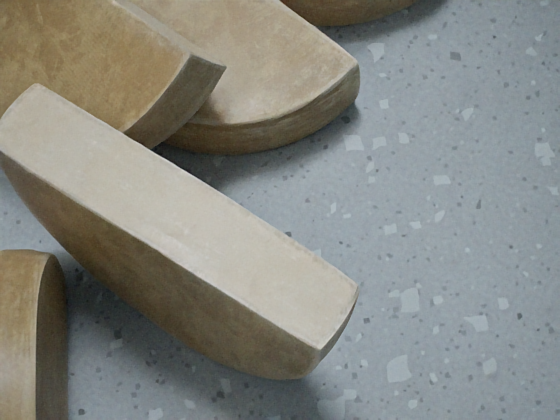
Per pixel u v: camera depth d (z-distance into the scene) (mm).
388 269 527
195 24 546
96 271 504
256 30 543
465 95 563
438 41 575
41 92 481
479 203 540
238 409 502
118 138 473
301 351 446
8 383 432
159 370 509
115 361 511
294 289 448
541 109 559
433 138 553
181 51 492
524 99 562
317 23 574
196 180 466
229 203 462
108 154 470
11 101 524
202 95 509
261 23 545
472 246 531
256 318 447
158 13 549
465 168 547
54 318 484
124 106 501
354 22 575
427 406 502
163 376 508
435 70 568
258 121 529
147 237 455
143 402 503
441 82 566
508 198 541
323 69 535
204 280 449
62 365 494
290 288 448
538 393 503
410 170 547
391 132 555
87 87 509
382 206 540
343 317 444
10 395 430
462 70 568
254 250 454
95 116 506
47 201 478
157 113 499
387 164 548
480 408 501
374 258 529
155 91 495
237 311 452
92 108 507
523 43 574
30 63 521
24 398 431
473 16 581
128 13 503
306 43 540
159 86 495
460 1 584
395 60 571
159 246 454
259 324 449
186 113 510
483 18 580
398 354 511
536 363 509
